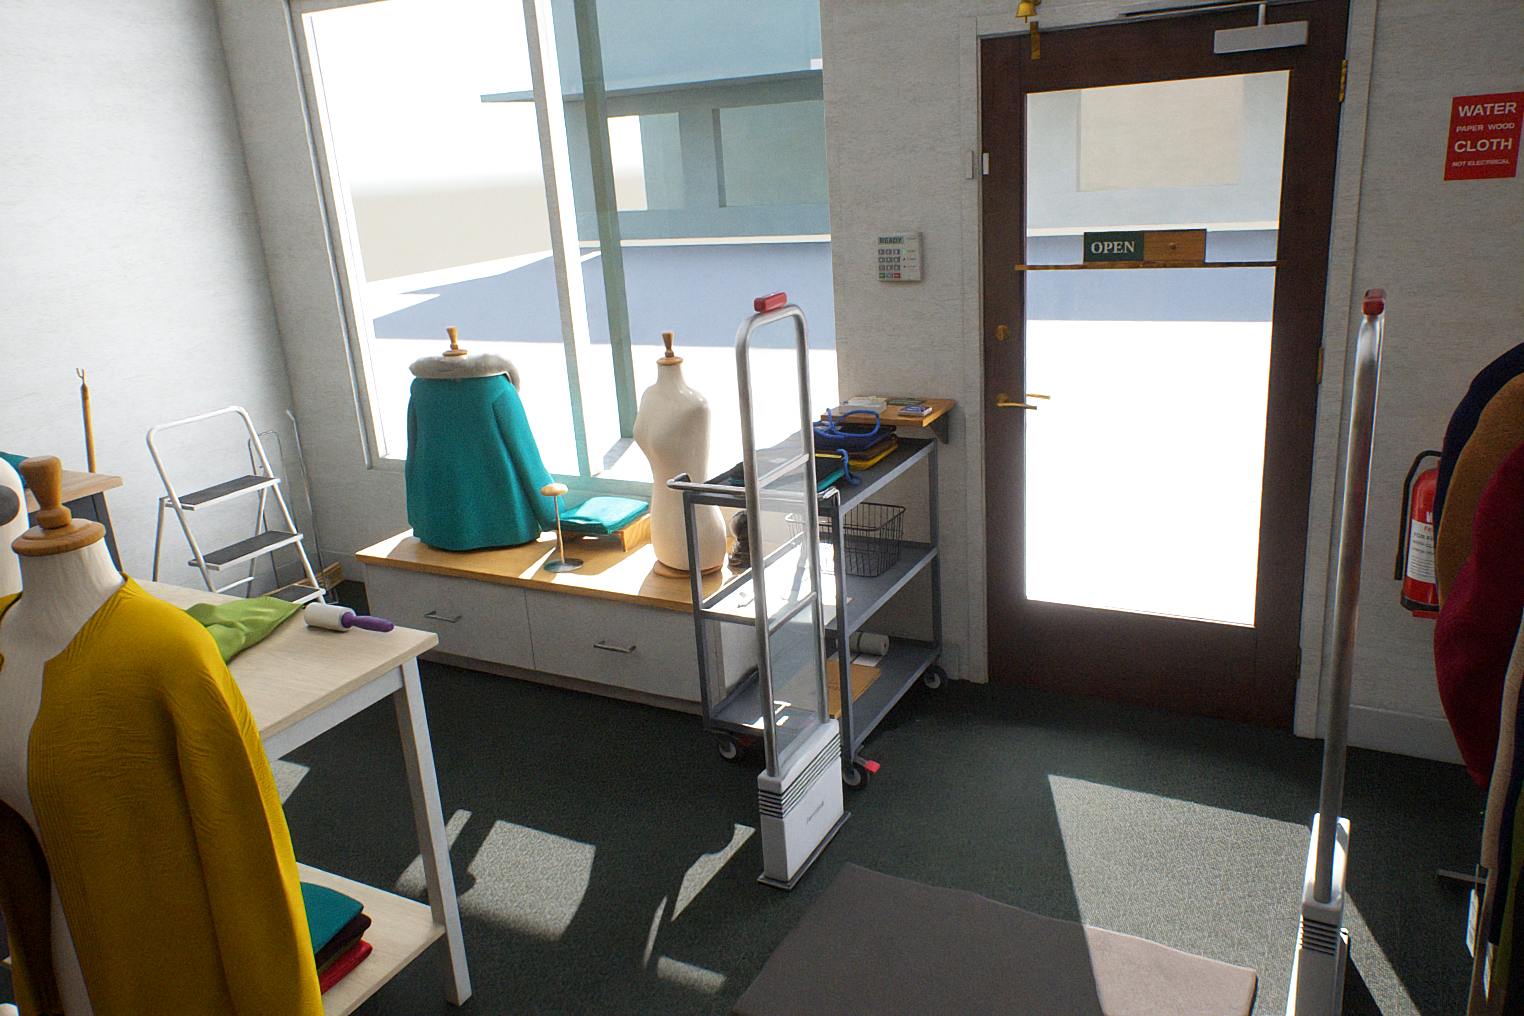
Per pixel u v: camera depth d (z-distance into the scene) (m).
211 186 4.887
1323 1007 2.391
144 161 4.627
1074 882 2.945
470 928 2.936
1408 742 3.396
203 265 4.884
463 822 3.406
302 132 4.812
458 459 4.266
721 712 3.648
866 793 3.402
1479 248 2.978
